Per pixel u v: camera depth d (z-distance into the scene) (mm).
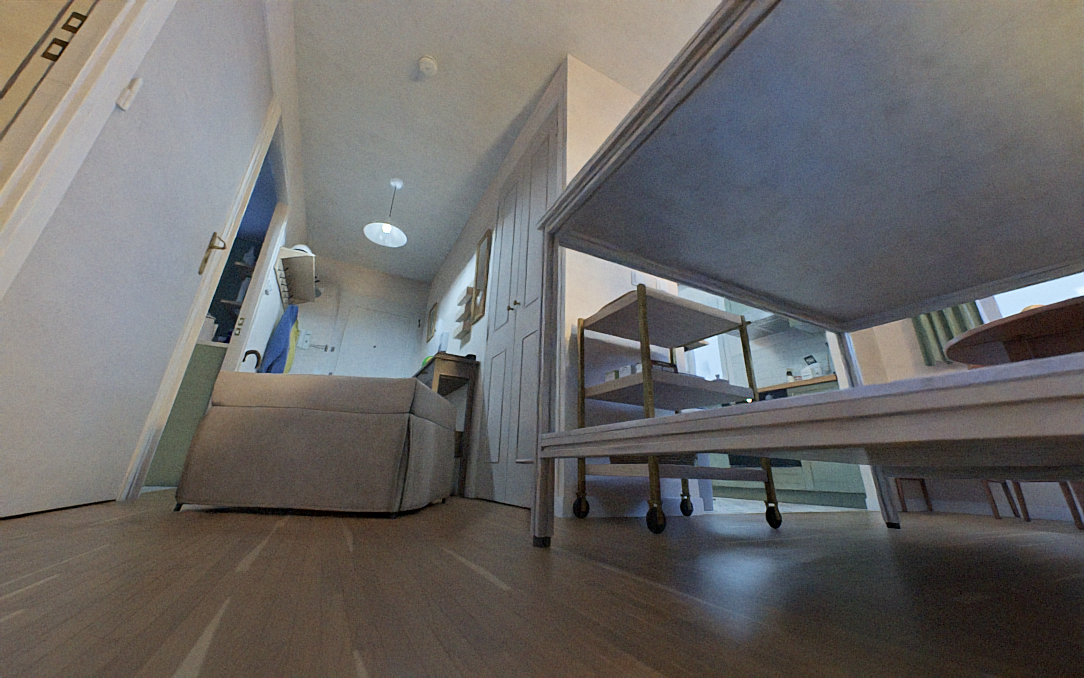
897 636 400
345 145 3003
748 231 1112
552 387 942
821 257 1226
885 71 670
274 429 1260
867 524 1553
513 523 1184
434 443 1560
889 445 346
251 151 1970
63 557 592
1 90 789
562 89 2241
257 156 2055
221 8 1365
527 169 2532
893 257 1212
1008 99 710
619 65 2345
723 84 702
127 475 1433
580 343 1602
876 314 1612
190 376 2458
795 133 795
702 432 506
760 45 637
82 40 839
